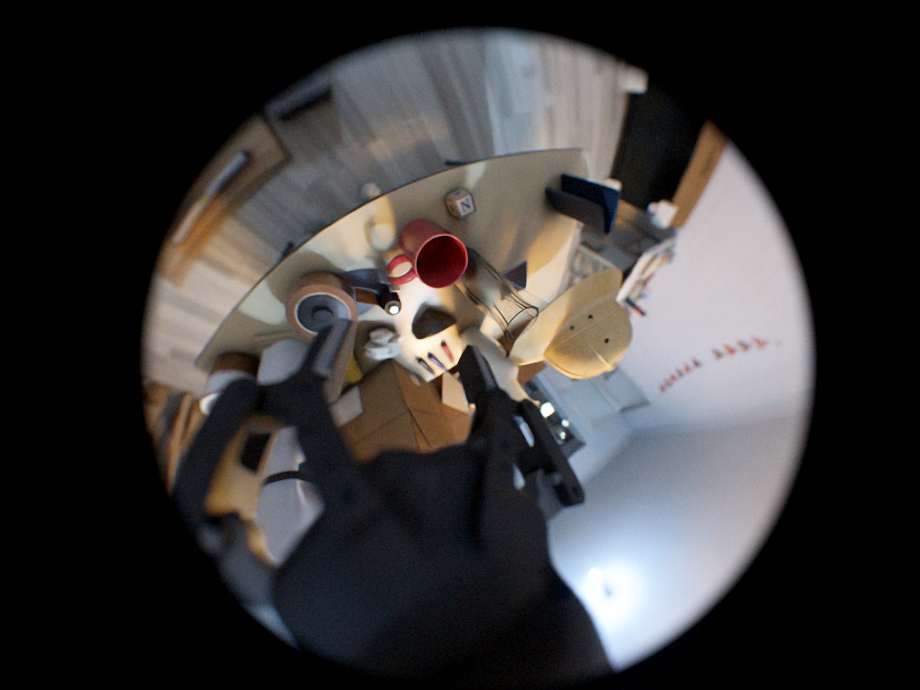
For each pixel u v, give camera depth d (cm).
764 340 56.9
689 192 58.5
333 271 21.4
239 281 43.3
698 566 36.7
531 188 25.9
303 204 42.3
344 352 6.7
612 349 26.7
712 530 47.3
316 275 18.8
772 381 55.2
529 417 8.4
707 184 48.0
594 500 185.9
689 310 114.9
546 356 35.8
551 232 37.3
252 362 20.2
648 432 230.1
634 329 189.0
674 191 60.8
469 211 22.5
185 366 38.2
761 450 50.0
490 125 48.9
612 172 86.8
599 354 27.2
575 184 24.6
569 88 36.2
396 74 20.9
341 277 22.2
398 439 32.5
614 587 64.7
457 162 50.8
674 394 167.9
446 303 39.8
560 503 6.3
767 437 50.1
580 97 40.6
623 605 48.2
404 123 37.7
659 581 47.4
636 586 55.1
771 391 56.8
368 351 33.4
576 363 30.0
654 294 142.6
